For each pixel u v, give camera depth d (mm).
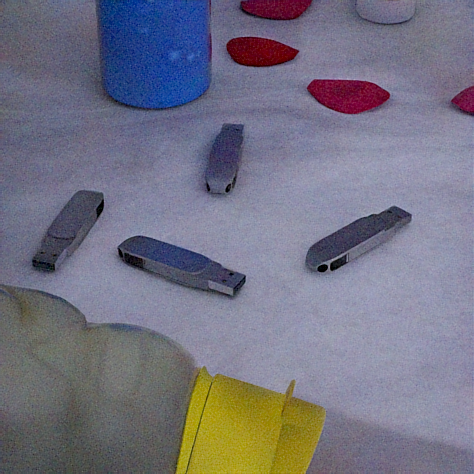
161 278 621
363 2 847
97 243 645
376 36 833
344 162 707
